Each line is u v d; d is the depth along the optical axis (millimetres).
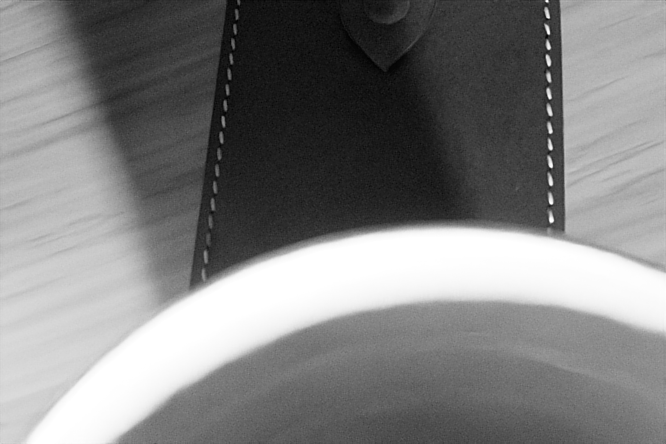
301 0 222
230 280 91
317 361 101
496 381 105
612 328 89
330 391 107
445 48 209
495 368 102
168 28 238
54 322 214
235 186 208
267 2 224
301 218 201
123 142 228
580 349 94
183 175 221
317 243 91
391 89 208
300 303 95
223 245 203
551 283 89
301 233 200
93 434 94
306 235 199
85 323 212
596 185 198
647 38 208
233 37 222
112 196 223
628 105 203
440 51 209
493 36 207
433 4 210
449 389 109
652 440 98
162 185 221
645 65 206
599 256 84
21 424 206
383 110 207
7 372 212
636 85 204
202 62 232
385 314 97
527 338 96
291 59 217
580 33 212
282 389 103
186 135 225
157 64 235
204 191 209
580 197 198
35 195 228
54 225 224
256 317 95
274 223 202
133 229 219
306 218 201
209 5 238
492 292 92
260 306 94
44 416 90
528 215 190
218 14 236
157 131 227
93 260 218
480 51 207
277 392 103
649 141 199
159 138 226
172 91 231
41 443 90
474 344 98
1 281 221
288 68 216
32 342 213
